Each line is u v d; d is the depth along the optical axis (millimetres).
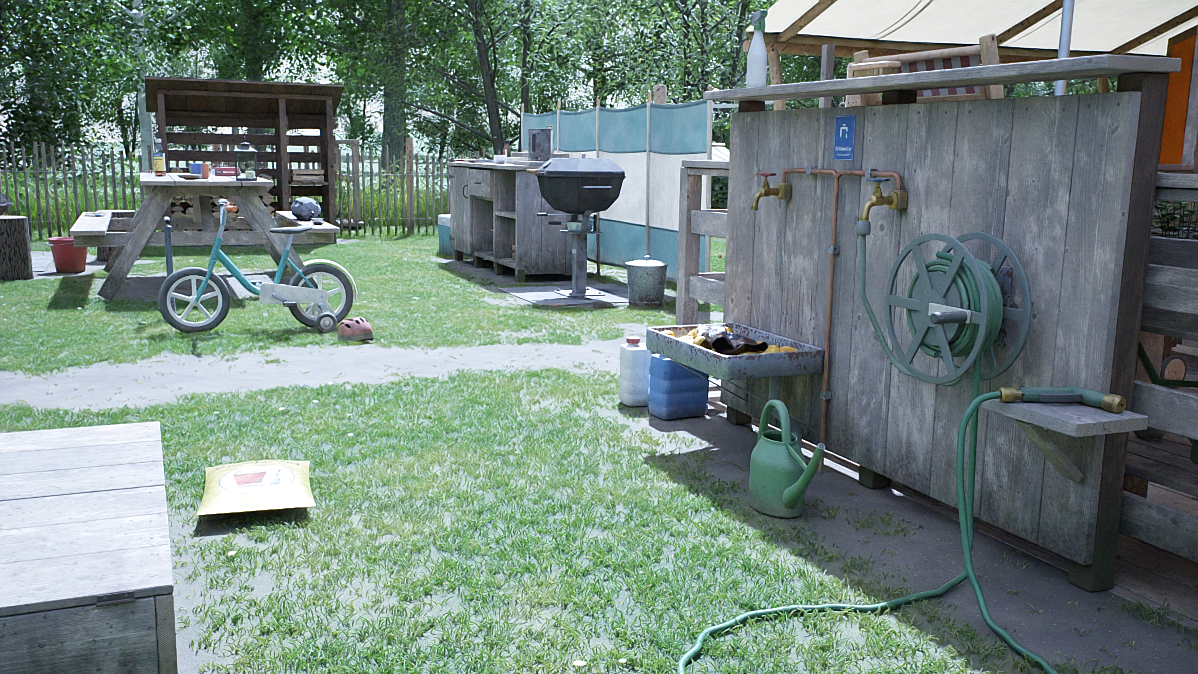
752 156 3723
